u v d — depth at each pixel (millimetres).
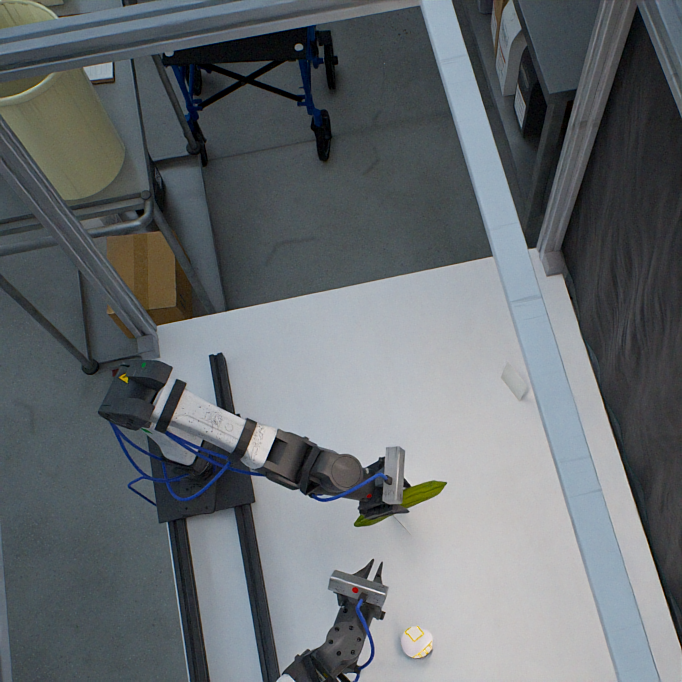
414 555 1446
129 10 890
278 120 2803
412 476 1489
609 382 1477
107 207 1685
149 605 2311
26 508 2396
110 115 1769
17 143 1032
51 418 2480
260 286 2612
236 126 2797
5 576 2336
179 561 1416
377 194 2714
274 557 1445
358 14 933
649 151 1096
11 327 2572
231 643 1401
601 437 1511
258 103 2825
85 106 1544
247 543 1427
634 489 2306
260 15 903
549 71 1901
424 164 2749
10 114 1450
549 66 1906
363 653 1395
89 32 881
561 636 1403
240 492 1443
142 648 2275
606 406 2487
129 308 1431
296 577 1434
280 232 2672
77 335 2563
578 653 1394
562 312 1587
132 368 1058
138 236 2309
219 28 914
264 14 903
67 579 2333
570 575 1434
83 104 1537
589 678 1382
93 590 2324
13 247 1617
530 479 1487
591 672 1385
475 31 2594
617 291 1353
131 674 2254
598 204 1367
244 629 1408
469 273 1614
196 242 2498
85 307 2432
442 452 1503
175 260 2290
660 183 1094
